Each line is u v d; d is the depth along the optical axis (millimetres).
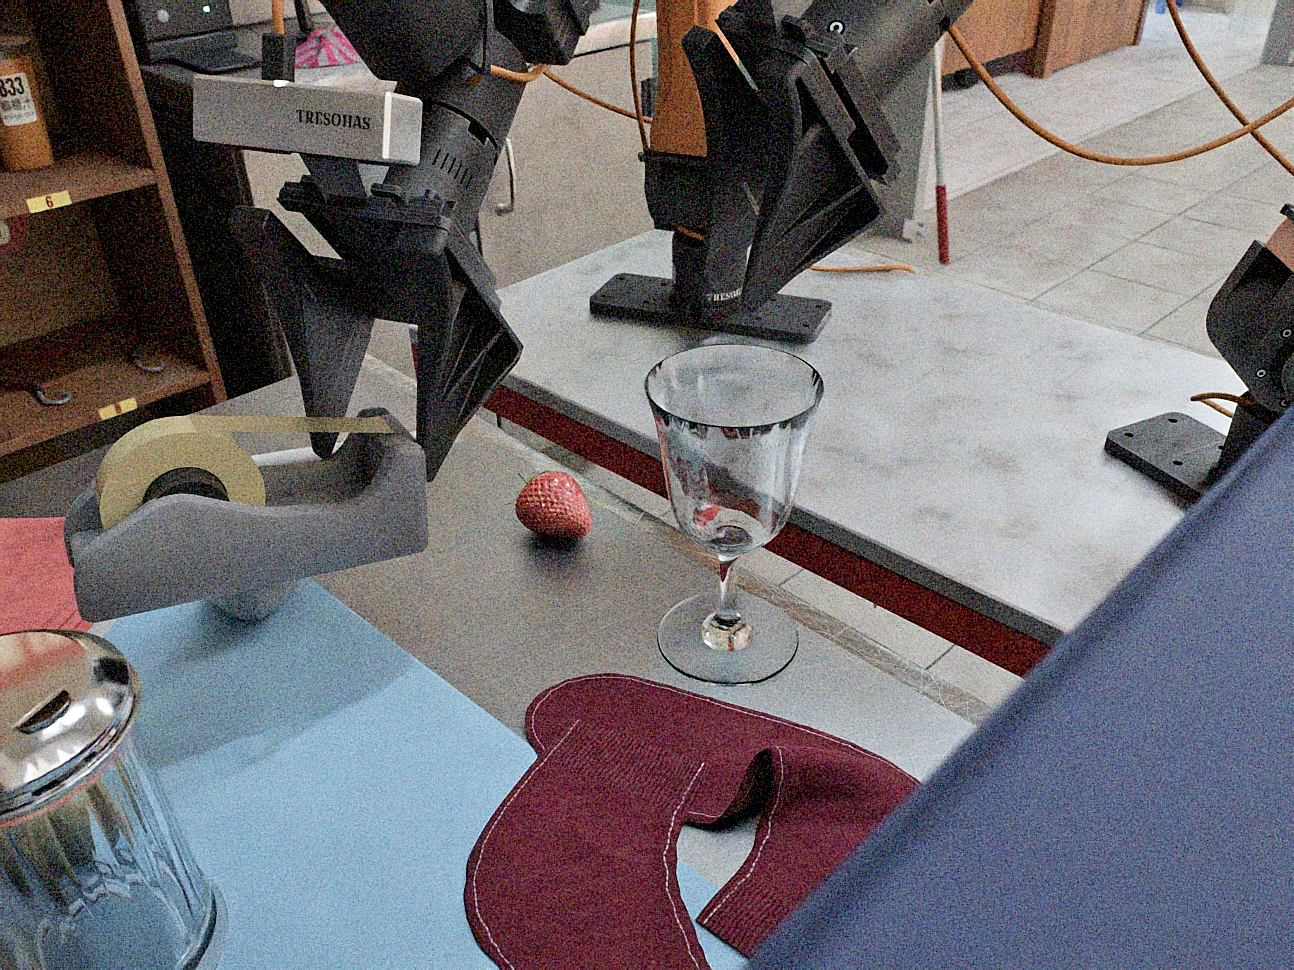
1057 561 614
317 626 570
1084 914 109
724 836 453
